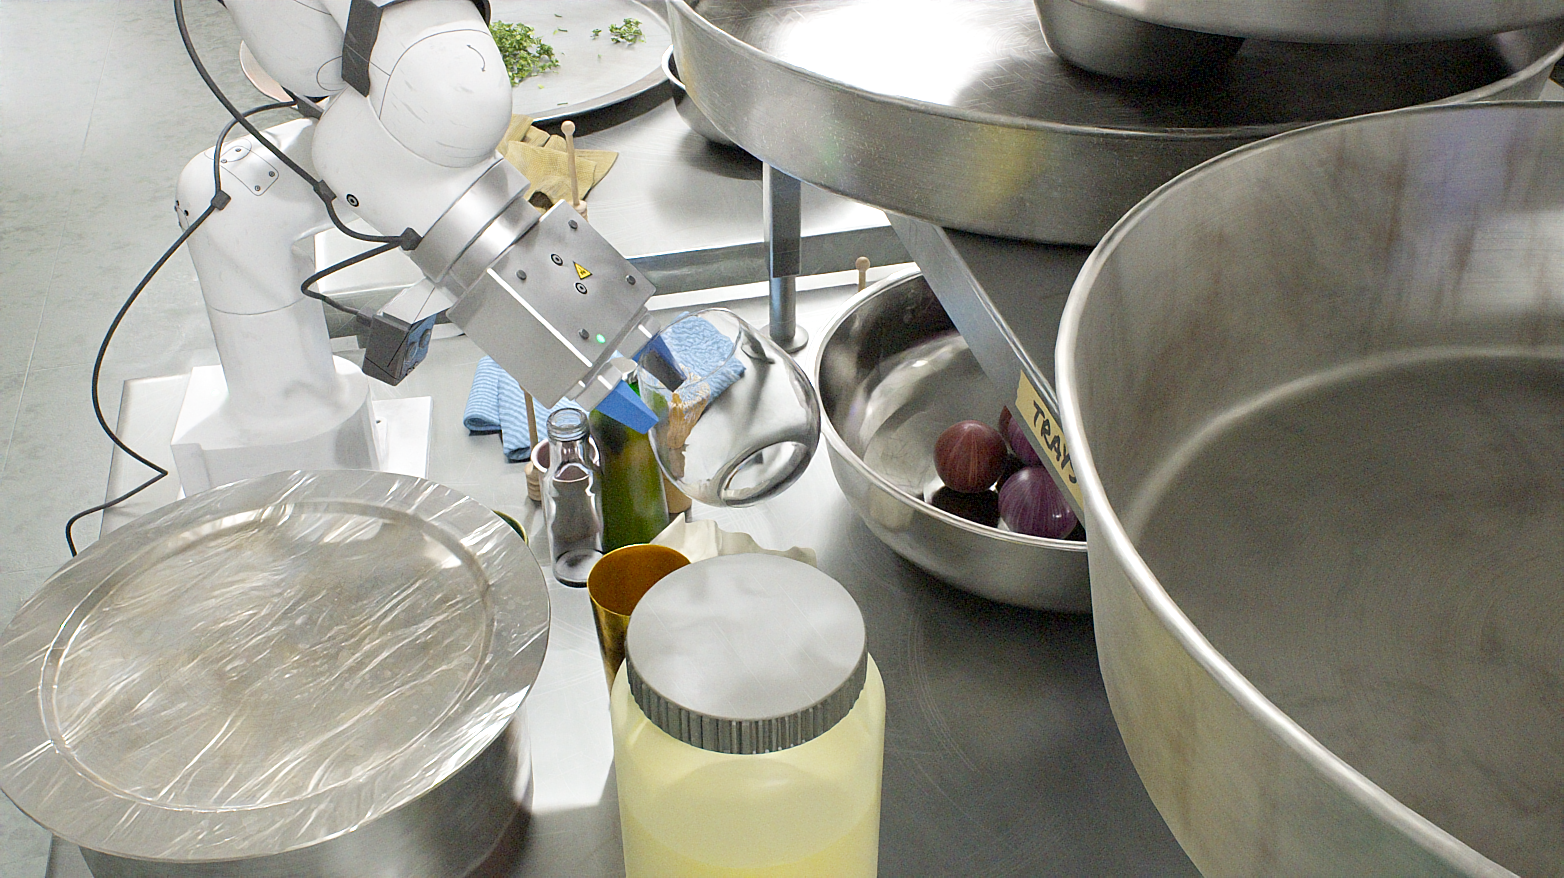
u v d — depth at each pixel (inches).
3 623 92.90
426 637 34.56
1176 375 24.18
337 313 55.32
